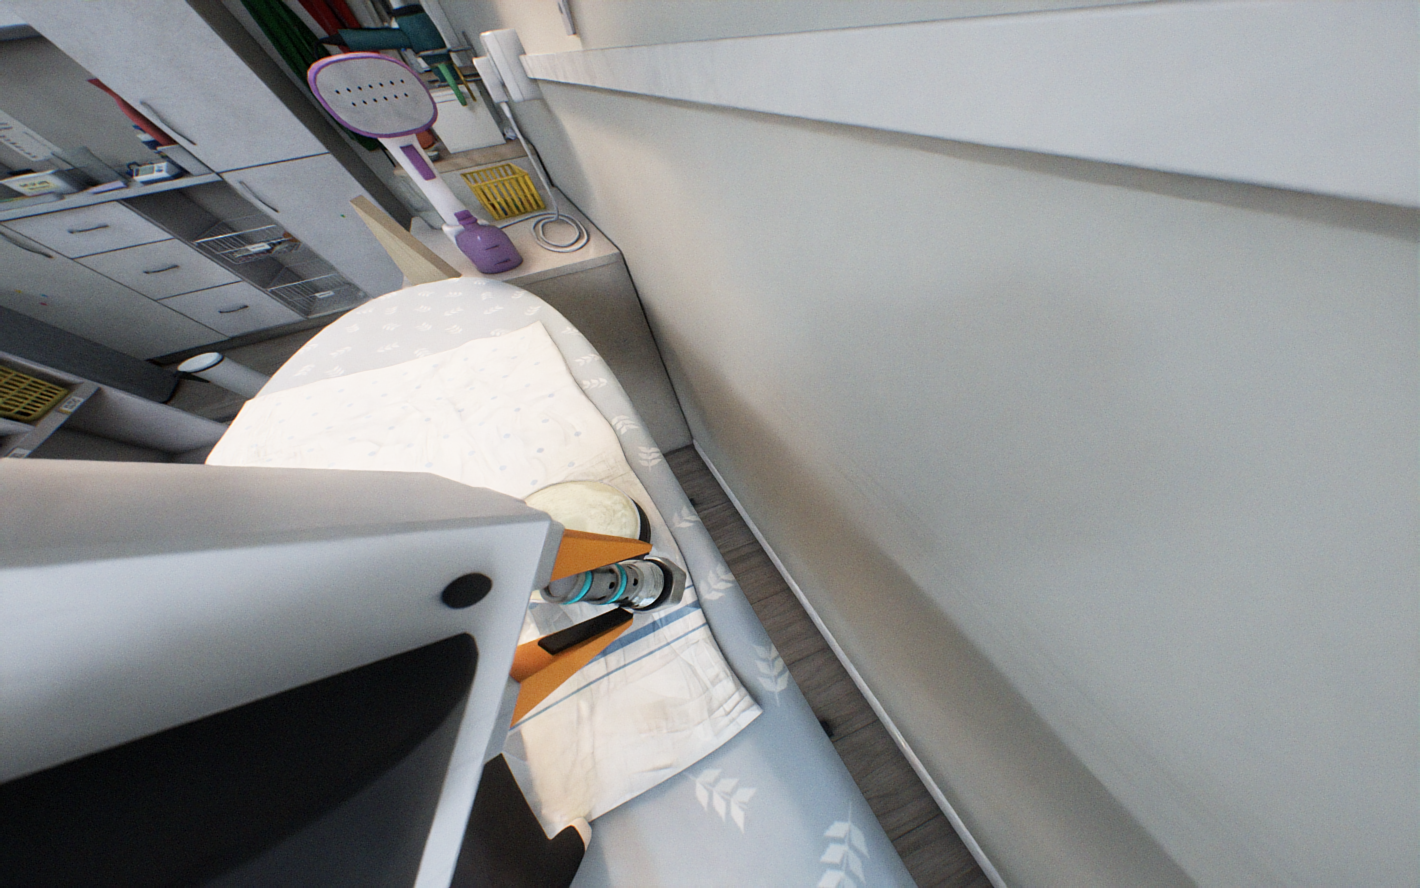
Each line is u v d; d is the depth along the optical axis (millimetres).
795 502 464
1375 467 65
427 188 525
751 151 173
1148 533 106
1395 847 93
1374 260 56
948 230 110
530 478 253
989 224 100
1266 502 80
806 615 926
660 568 138
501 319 412
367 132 405
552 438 277
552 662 91
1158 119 60
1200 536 95
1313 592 81
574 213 754
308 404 339
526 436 279
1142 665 132
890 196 121
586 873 132
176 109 1404
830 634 829
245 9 1502
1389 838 93
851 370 196
